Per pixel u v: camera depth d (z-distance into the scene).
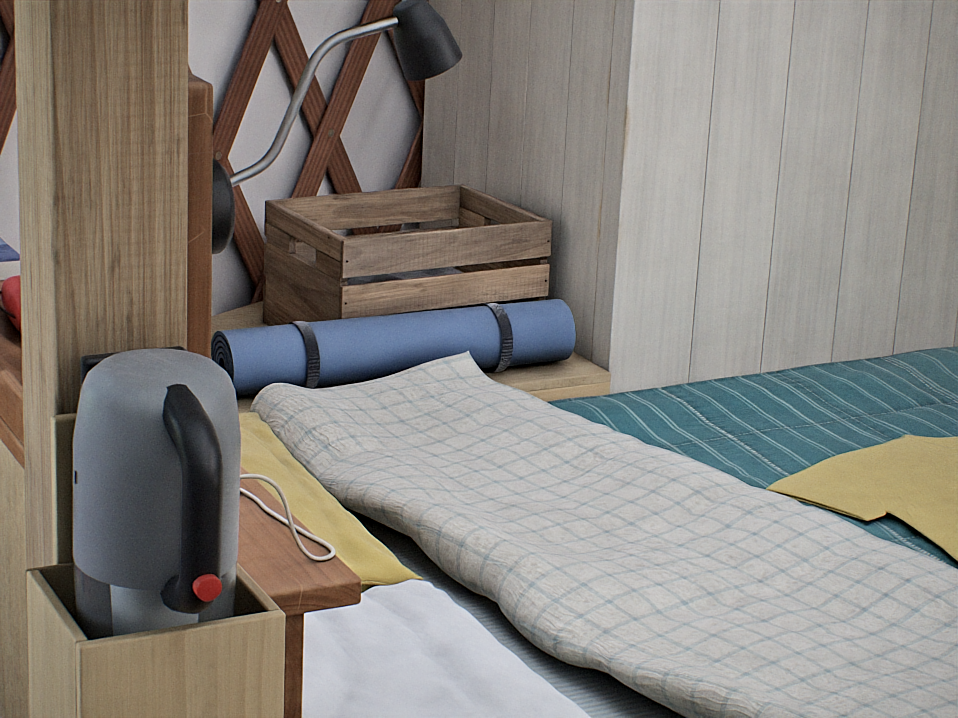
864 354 3.618
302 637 1.604
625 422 3.163
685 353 3.435
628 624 2.380
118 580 1.235
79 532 1.248
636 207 3.303
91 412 1.216
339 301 3.271
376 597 2.340
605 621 2.383
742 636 2.356
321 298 3.326
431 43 1.519
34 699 1.330
